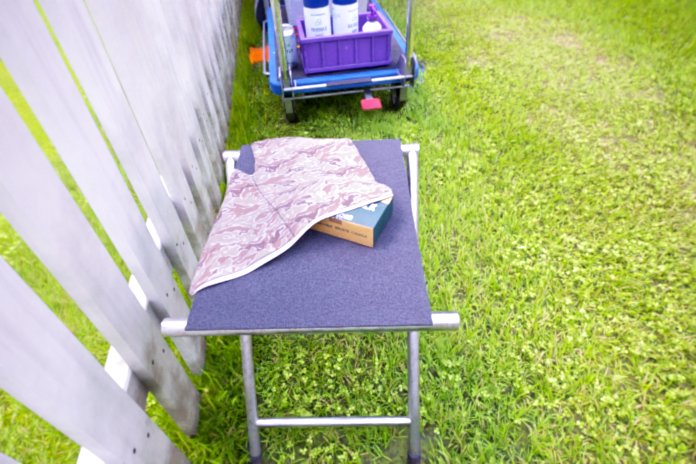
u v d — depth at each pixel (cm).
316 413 79.1
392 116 155.0
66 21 47.2
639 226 109.6
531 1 241.6
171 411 65.5
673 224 108.5
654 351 83.9
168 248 73.7
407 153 62.0
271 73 144.2
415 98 164.2
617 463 70.6
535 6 233.4
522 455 72.2
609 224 108.6
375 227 45.9
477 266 102.7
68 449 76.1
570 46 193.7
